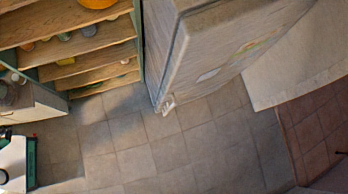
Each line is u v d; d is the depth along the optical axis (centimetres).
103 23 128.5
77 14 102.4
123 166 177.8
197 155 165.6
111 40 122.5
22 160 172.7
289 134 144.3
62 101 197.1
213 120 176.8
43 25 103.8
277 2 46.7
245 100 175.8
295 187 113.6
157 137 183.7
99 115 206.8
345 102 130.6
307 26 92.9
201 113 183.3
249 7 47.6
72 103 218.6
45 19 105.1
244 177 141.1
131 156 180.8
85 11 102.2
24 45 123.8
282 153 138.3
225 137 165.7
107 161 183.3
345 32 64.4
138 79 201.7
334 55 72.8
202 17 49.8
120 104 207.4
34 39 102.1
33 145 193.4
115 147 188.4
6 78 149.8
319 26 83.0
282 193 117.9
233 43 63.8
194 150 168.7
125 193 164.4
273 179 129.2
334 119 129.1
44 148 201.5
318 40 84.8
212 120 177.1
